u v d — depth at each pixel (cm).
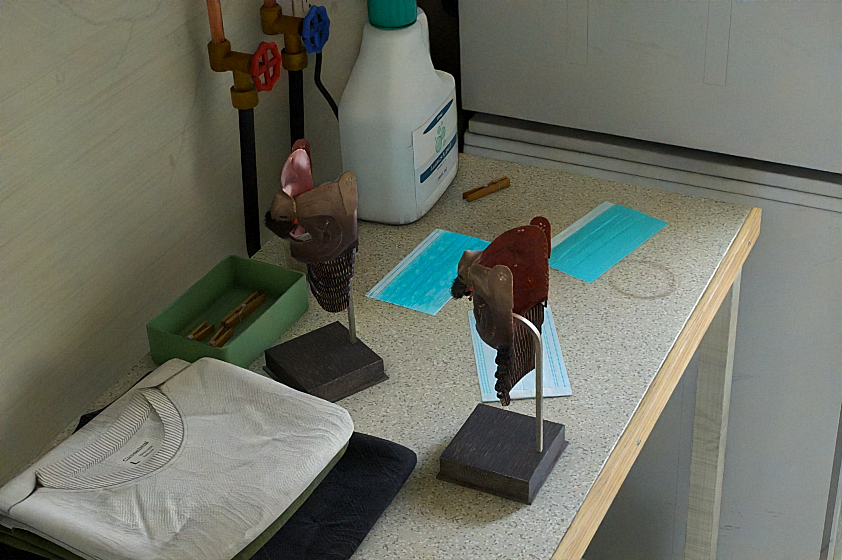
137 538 124.7
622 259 173.8
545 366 155.8
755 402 217.1
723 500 229.9
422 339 161.3
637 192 187.7
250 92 170.8
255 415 139.3
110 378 169.2
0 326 149.2
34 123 147.5
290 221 142.7
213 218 182.6
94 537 123.4
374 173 179.4
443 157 186.5
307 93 198.0
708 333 190.4
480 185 191.3
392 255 177.0
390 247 178.7
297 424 137.0
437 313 165.7
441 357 158.2
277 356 155.2
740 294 208.5
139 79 162.3
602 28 196.5
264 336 159.5
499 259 133.4
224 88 178.7
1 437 153.1
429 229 182.0
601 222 180.8
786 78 188.2
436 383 154.2
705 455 201.3
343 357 154.5
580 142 207.7
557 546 132.2
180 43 168.2
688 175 202.3
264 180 192.3
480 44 206.6
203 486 130.9
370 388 153.9
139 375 157.9
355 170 180.4
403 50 175.2
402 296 168.7
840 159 190.6
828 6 180.7
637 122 201.6
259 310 167.2
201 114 175.2
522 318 132.2
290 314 163.6
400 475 138.6
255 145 188.3
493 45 205.7
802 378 211.1
